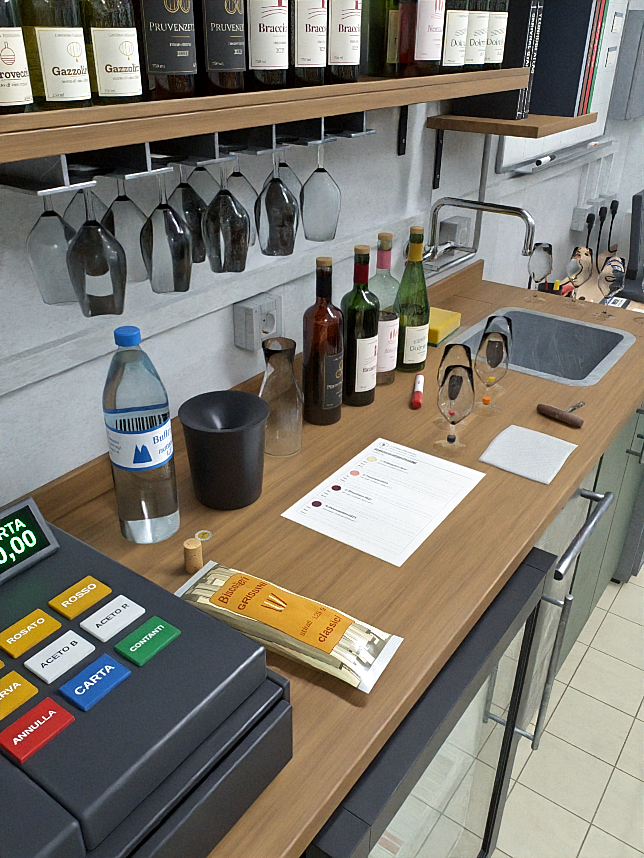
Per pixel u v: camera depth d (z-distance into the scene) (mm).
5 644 686
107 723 616
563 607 1104
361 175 1542
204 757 640
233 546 1064
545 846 1620
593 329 1853
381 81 1070
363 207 1585
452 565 1033
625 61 2668
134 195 1077
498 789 1341
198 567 1007
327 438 1344
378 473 1240
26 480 1069
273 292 1415
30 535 786
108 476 1176
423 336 1566
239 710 684
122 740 601
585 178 2719
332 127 1103
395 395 1502
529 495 1189
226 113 838
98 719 619
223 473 1099
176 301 1183
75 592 750
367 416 1421
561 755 1822
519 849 1613
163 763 608
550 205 2542
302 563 1033
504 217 2239
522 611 1039
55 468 1106
